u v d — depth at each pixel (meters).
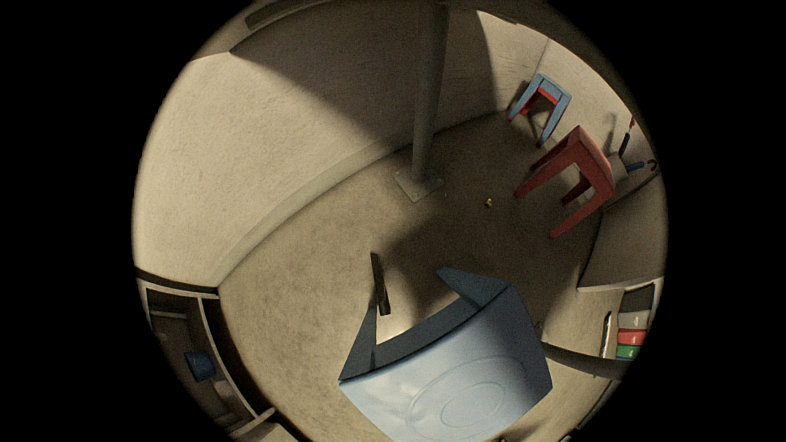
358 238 0.645
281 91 0.249
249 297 0.561
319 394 0.423
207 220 0.319
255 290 0.574
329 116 0.421
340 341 0.519
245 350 0.456
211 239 0.378
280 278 0.596
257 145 0.325
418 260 0.613
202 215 0.287
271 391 0.384
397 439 0.090
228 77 0.098
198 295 0.363
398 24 0.214
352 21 0.163
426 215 0.667
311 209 0.693
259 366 0.436
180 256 0.232
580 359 0.166
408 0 0.126
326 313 0.555
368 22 0.182
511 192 0.696
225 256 0.503
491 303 0.158
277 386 0.407
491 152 0.776
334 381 0.455
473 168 0.738
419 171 0.620
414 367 0.134
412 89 0.489
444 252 0.619
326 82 0.310
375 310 0.485
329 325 0.539
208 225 0.333
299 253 0.631
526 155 0.780
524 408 0.087
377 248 0.631
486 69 0.496
